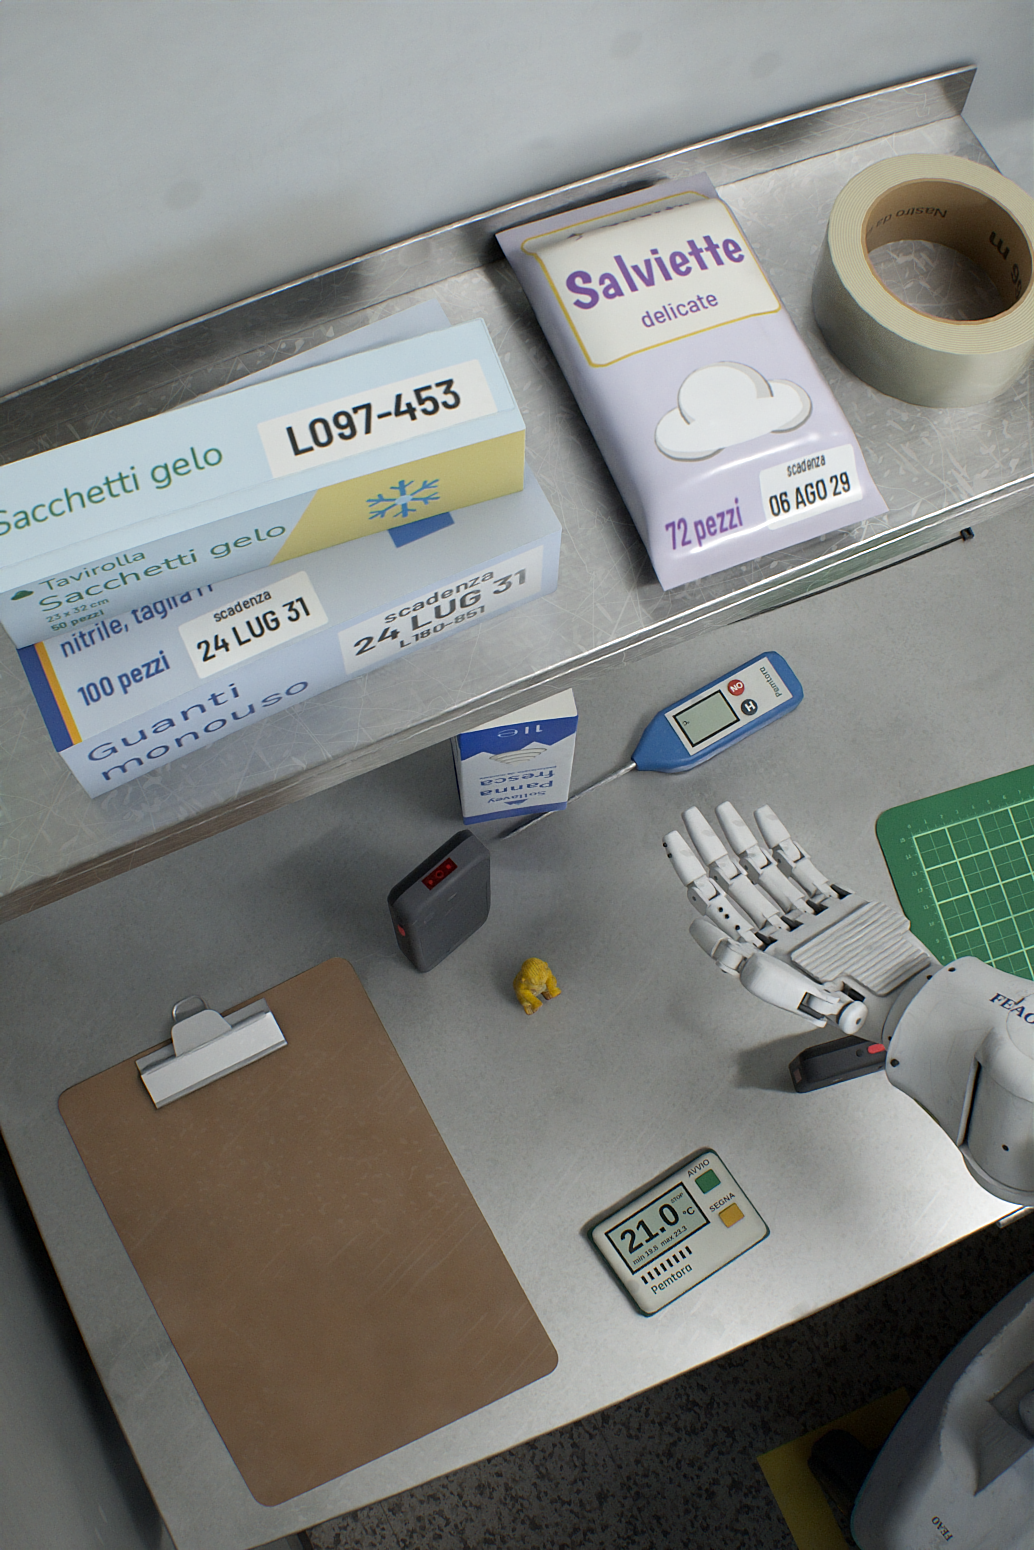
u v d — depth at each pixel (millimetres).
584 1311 1164
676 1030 1223
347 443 660
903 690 1301
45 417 775
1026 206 777
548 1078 1212
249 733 746
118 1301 1159
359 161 712
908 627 1316
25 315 709
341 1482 1125
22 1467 964
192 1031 1199
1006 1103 847
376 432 662
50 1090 1202
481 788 1142
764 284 761
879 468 788
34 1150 1189
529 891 1251
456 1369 1147
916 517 781
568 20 677
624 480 750
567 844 1262
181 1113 1197
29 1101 1199
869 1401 1851
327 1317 1157
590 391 752
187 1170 1185
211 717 719
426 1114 1200
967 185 779
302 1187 1183
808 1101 1209
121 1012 1220
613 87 734
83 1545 1004
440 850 1077
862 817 1271
